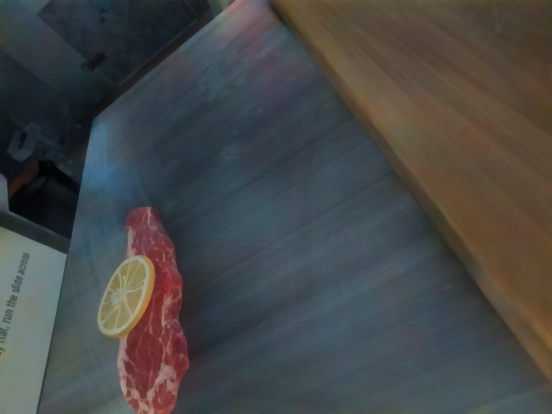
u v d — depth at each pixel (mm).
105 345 208
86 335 223
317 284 154
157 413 154
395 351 124
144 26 3083
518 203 89
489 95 108
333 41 168
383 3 162
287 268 167
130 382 170
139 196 276
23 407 212
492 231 88
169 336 171
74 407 196
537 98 100
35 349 235
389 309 133
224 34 349
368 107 135
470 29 126
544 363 88
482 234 89
